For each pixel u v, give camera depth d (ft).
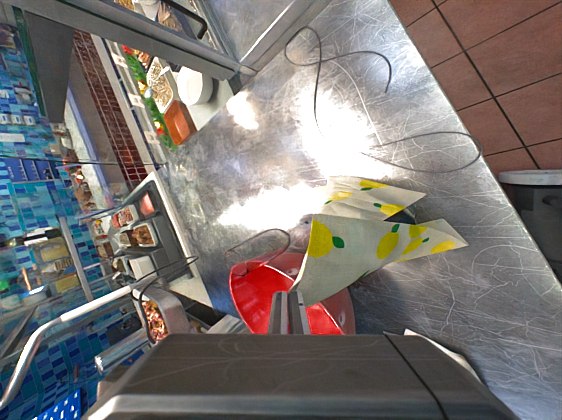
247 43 1.242
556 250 2.157
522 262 0.786
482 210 0.826
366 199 0.820
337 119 1.129
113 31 0.900
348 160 1.142
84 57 7.696
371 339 0.208
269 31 1.136
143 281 1.694
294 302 0.355
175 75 2.338
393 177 1.012
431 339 1.073
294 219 1.516
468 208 0.853
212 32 1.322
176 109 2.652
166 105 2.696
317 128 1.221
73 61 7.328
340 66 1.055
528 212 2.224
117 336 8.147
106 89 7.788
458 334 0.985
